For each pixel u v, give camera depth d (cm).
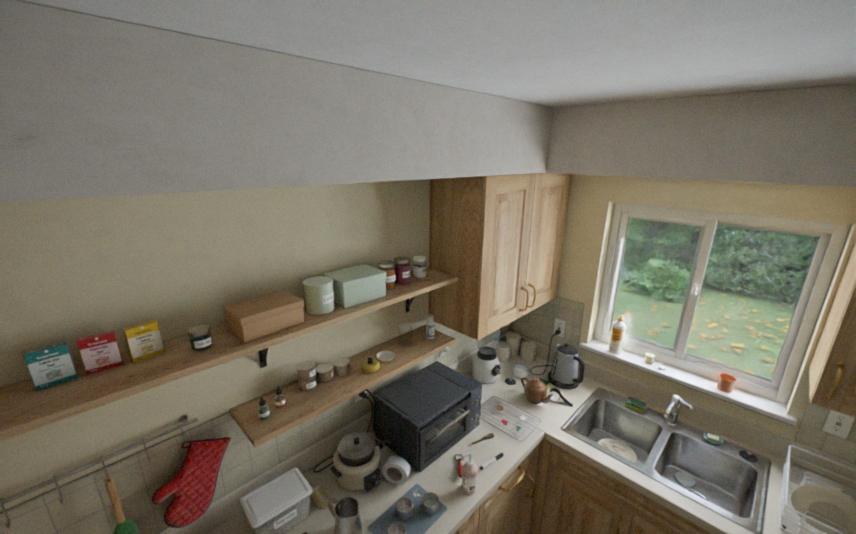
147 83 68.9
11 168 59.3
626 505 163.2
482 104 137.7
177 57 71.2
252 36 72.8
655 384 201.8
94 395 85.6
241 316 108.6
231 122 80.1
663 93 132.3
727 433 181.0
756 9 56.1
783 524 135.5
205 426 124.2
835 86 112.9
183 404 118.6
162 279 107.1
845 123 113.0
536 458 190.2
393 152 113.1
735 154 132.3
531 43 74.8
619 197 194.8
